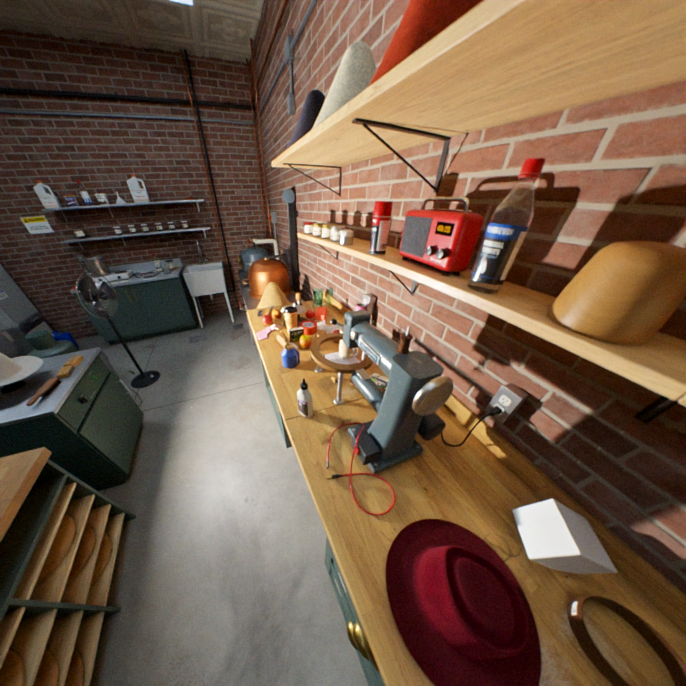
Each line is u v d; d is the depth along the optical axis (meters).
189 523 1.347
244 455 1.751
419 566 0.492
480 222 0.512
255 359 2.776
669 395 0.253
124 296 2.738
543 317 0.393
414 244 0.665
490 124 0.500
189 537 1.285
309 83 1.228
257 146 2.702
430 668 0.374
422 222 0.613
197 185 2.731
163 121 2.258
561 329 0.354
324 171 1.353
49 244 2.494
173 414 2.061
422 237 0.627
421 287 0.904
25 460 0.795
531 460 0.647
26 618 0.704
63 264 2.662
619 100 0.334
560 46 0.247
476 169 0.581
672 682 0.345
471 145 0.574
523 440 0.659
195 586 1.103
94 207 2.360
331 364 0.852
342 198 1.255
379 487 0.668
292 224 2.044
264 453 1.771
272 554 1.238
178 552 1.220
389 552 0.527
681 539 0.387
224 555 1.223
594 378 0.469
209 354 2.866
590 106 0.364
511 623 0.349
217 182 2.790
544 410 0.587
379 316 1.244
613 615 0.420
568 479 0.561
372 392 0.750
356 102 0.459
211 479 1.585
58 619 0.799
